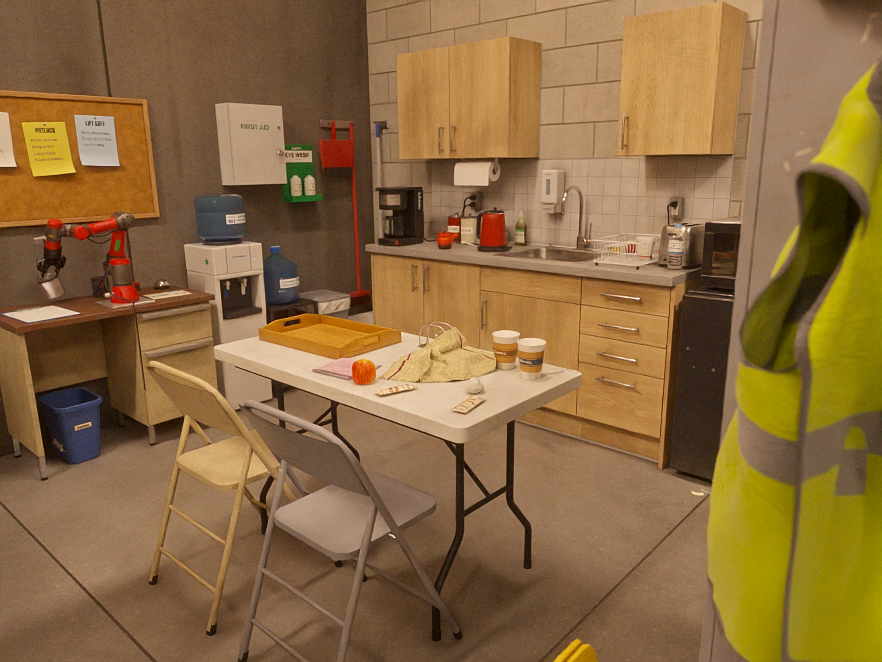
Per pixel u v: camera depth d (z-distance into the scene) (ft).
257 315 12.609
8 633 6.678
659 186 11.172
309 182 14.172
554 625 6.708
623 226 11.740
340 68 14.648
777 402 2.362
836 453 2.371
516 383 6.585
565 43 11.869
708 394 9.219
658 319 9.635
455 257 11.837
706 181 10.644
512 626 6.700
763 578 2.616
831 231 2.659
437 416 5.749
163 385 6.915
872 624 2.543
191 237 12.652
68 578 7.562
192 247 12.171
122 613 6.959
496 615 6.866
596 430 10.950
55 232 10.163
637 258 10.536
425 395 6.273
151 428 11.078
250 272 12.348
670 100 9.805
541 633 6.596
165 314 10.681
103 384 11.835
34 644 6.520
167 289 11.832
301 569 7.682
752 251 2.966
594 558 7.834
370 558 7.882
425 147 13.166
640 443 10.451
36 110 10.368
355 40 14.838
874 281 2.227
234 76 12.808
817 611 2.574
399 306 13.239
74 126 10.804
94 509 9.080
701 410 9.330
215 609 6.611
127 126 11.421
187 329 11.124
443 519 8.728
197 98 12.325
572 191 12.284
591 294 10.293
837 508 2.453
